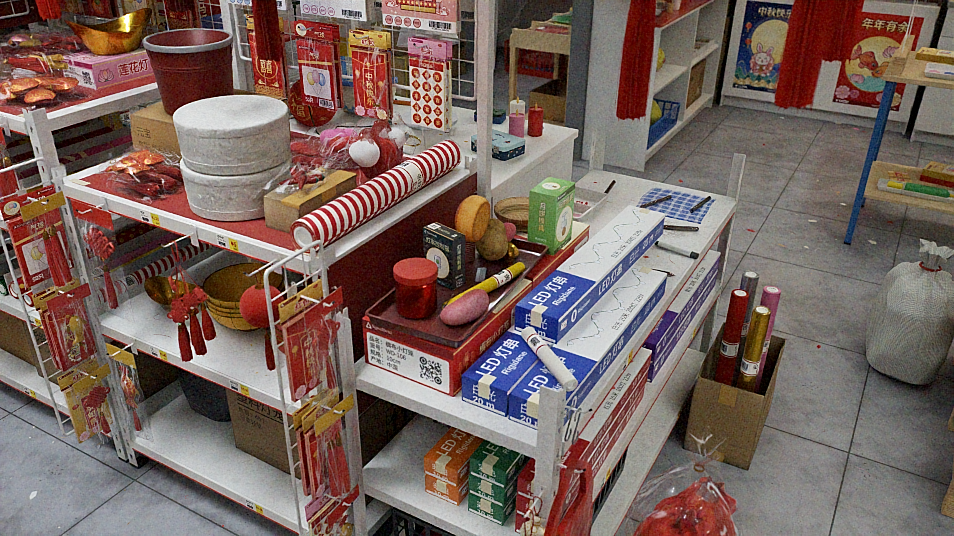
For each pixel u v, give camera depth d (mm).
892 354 2668
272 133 1669
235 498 2113
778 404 2644
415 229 1810
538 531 1465
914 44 4843
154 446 2258
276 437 2118
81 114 1958
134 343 2034
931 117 4847
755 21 5246
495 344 1593
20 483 2290
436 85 1950
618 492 2116
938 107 4805
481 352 1597
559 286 1678
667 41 4819
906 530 2165
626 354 1676
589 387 1543
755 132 5105
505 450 1622
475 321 1576
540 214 1800
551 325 1580
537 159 2310
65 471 2335
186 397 2328
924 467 2384
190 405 2350
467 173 1981
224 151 1632
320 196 1679
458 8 1854
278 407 1830
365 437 1966
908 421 2573
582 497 1517
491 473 1591
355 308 1676
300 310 1478
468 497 1647
